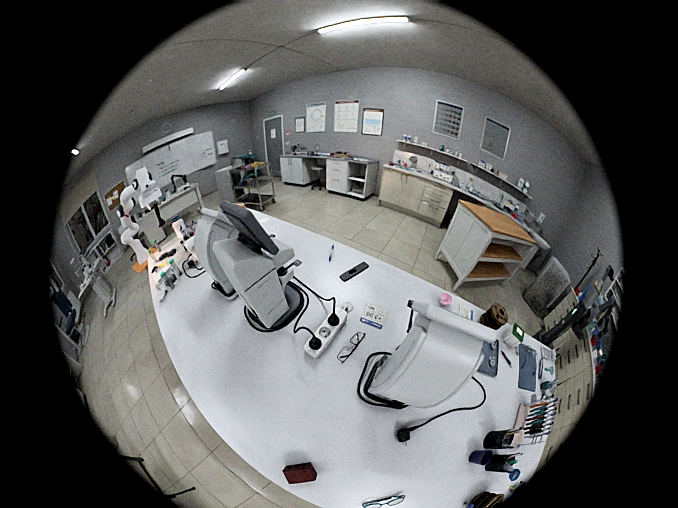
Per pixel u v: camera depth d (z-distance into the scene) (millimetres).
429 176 2265
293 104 2900
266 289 442
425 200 2539
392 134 2496
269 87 2488
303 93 2571
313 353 464
